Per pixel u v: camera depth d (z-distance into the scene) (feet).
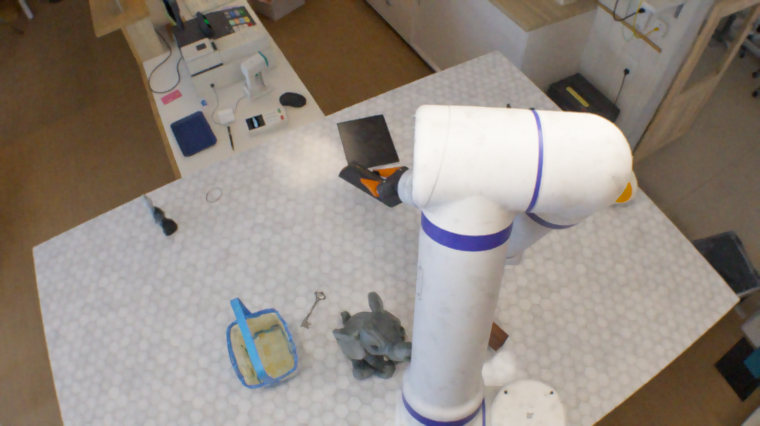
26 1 12.668
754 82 10.223
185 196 5.037
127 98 9.909
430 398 2.701
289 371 3.645
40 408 6.281
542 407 2.928
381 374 3.902
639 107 7.218
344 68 10.252
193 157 5.692
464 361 2.480
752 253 7.656
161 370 4.002
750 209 8.178
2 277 7.496
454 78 6.005
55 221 8.153
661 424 6.172
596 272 4.503
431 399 2.701
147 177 8.683
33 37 11.502
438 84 5.943
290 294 4.415
